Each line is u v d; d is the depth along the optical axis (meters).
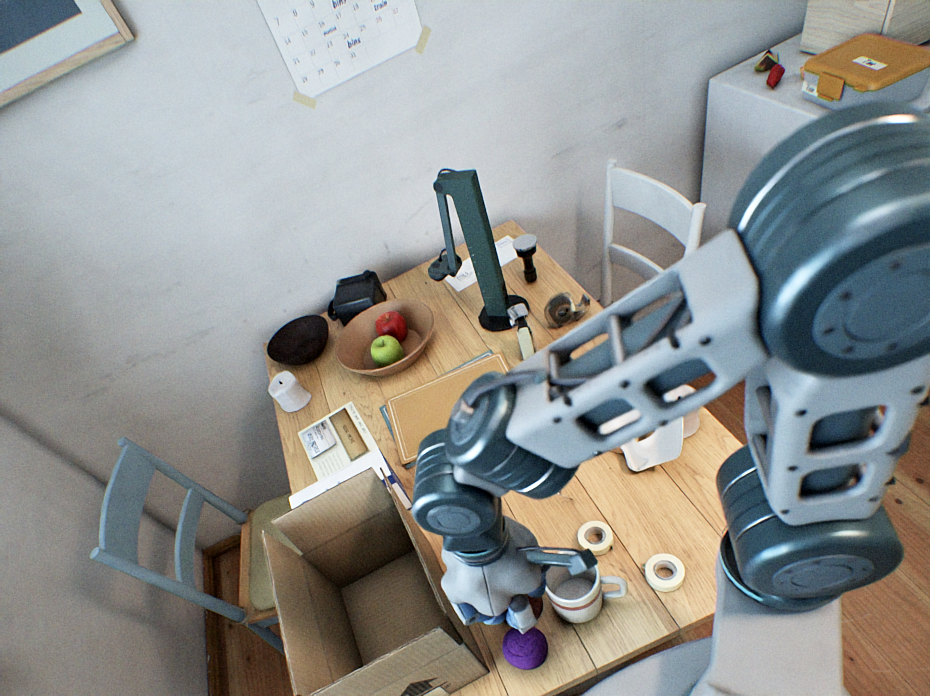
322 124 1.217
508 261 1.400
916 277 0.217
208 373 1.560
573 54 1.287
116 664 1.413
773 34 1.411
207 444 1.737
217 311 1.440
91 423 1.549
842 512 0.377
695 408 0.308
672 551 0.832
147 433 1.634
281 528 0.810
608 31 1.277
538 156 1.432
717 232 1.669
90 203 1.177
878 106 0.236
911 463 1.533
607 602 0.816
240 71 1.103
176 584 1.188
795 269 0.225
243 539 1.507
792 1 1.368
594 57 1.307
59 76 1.007
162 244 1.282
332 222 1.376
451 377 1.197
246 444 1.790
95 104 1.065
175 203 1.231
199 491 1.410
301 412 1.297
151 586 1.697
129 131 1.112
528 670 0.794
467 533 0.437
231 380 1.602
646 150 1.523
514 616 0.550
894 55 1.096
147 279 1.326
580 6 1.222
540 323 1.228
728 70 1.410
